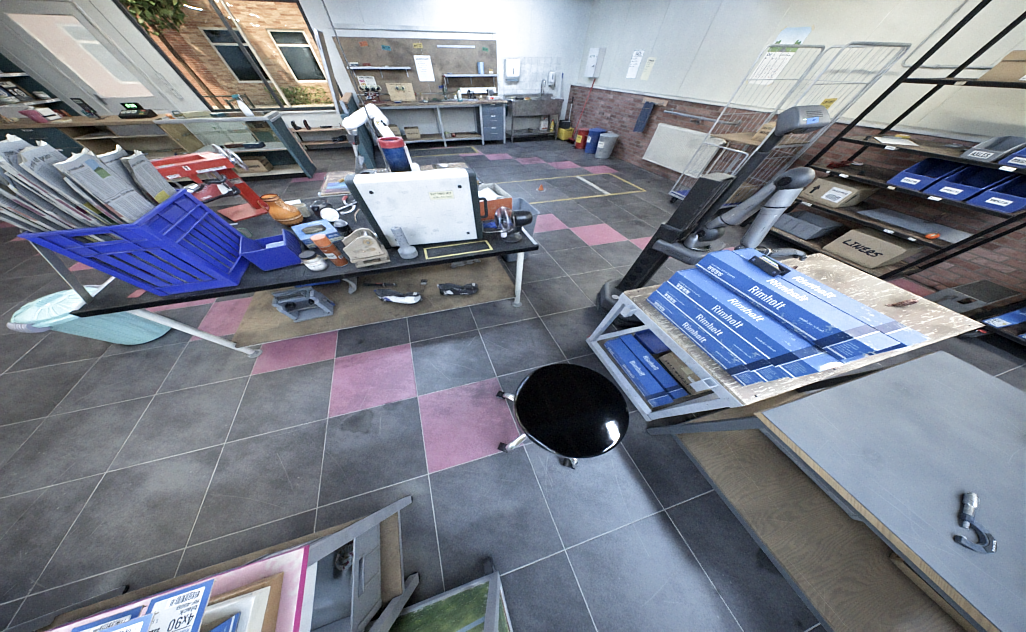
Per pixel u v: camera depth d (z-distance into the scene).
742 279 0.758
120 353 1.679
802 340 0.655
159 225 0.882
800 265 1.239
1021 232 1.810
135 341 1.695
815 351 0.631
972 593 0.472
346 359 1.656
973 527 0.536
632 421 1.385
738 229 2.962
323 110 4.892
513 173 4.341
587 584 0.955
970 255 2.010
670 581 0.962
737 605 0.921
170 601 0.379
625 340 1.487
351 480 1.184
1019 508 0.563
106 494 1.140
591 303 2.051
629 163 4.801
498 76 5.151
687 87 3.607
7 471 1.201
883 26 2.109
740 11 2.863
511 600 0.926
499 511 1.107
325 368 1.608
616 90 4.531
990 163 1.524
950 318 0.990
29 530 1.053
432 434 1.331
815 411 0.715
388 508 0.916
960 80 1.527
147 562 0.989
